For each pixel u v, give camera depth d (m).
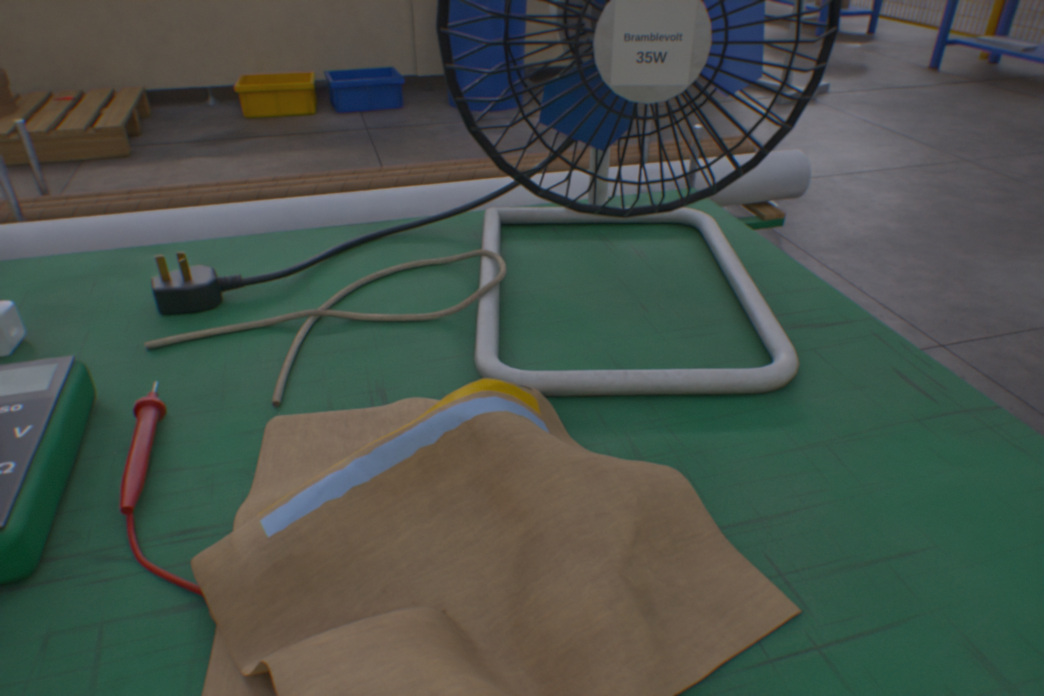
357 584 0.330
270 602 0.317
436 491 0.354
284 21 4.110
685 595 0.336
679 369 0.473
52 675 0.305
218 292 0.568
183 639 0.319
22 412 0.399
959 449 0.428
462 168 2.492
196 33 4.021
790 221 2.789
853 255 2.533
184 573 0.350
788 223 2.772
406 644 0.274
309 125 3.883
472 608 0.326
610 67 0.433
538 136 0.456
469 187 2.145
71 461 0.405
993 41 4.870
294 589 0.323
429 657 0.268
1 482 0.353
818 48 5.727
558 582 0.319
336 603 0.324
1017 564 0.356
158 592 0.340
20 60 3.862
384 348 0.519
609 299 0.581
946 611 0.333
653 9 0.417
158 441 0.432
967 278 2.386
